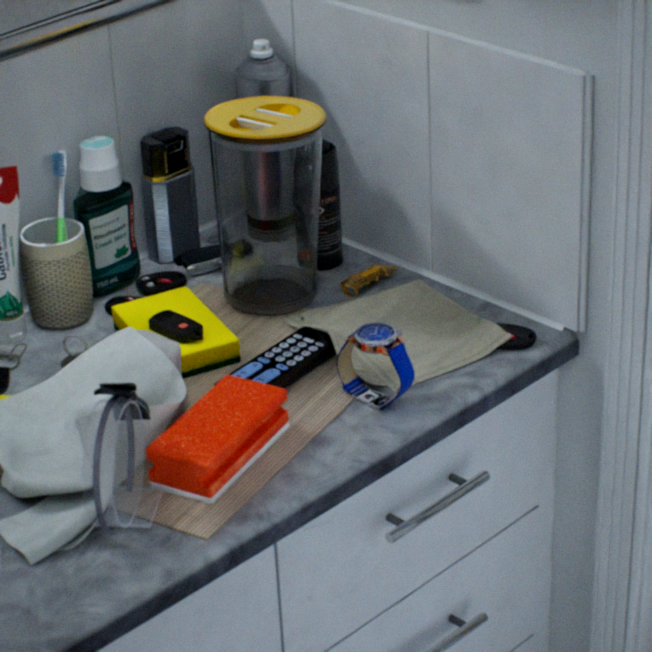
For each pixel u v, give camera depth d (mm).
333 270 2006
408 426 1710
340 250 2011
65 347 1820
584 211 1783
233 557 1564
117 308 1883
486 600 1958
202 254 2019
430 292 1935
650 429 1840
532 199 1824
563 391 1916
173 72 1997
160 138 1977
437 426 1727
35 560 1532
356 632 1791
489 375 1788
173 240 2025
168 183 1989
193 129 2051
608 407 1851
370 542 1754
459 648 1951
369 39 1906
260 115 1855
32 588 1504
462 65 1821
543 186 1806
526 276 1876
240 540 1566
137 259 1994
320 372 1802
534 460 1931
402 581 1820
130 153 1991
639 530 1903
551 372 1901
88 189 1914
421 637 1885
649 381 1806
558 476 1976
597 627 2001
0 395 1734
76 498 1602
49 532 1545
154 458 1609
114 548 1552
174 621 1573
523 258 1868
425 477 1786
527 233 1849
